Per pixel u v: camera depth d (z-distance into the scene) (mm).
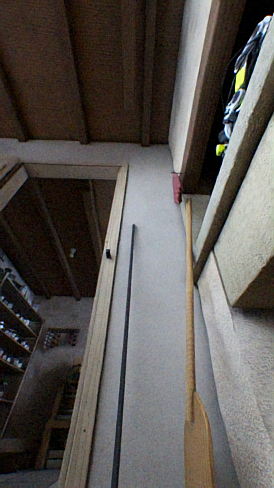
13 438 2886
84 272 3795
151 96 1822
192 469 471
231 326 594
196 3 1166
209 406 670
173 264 1079
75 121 2078
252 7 1163
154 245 1170
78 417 634
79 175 1864
